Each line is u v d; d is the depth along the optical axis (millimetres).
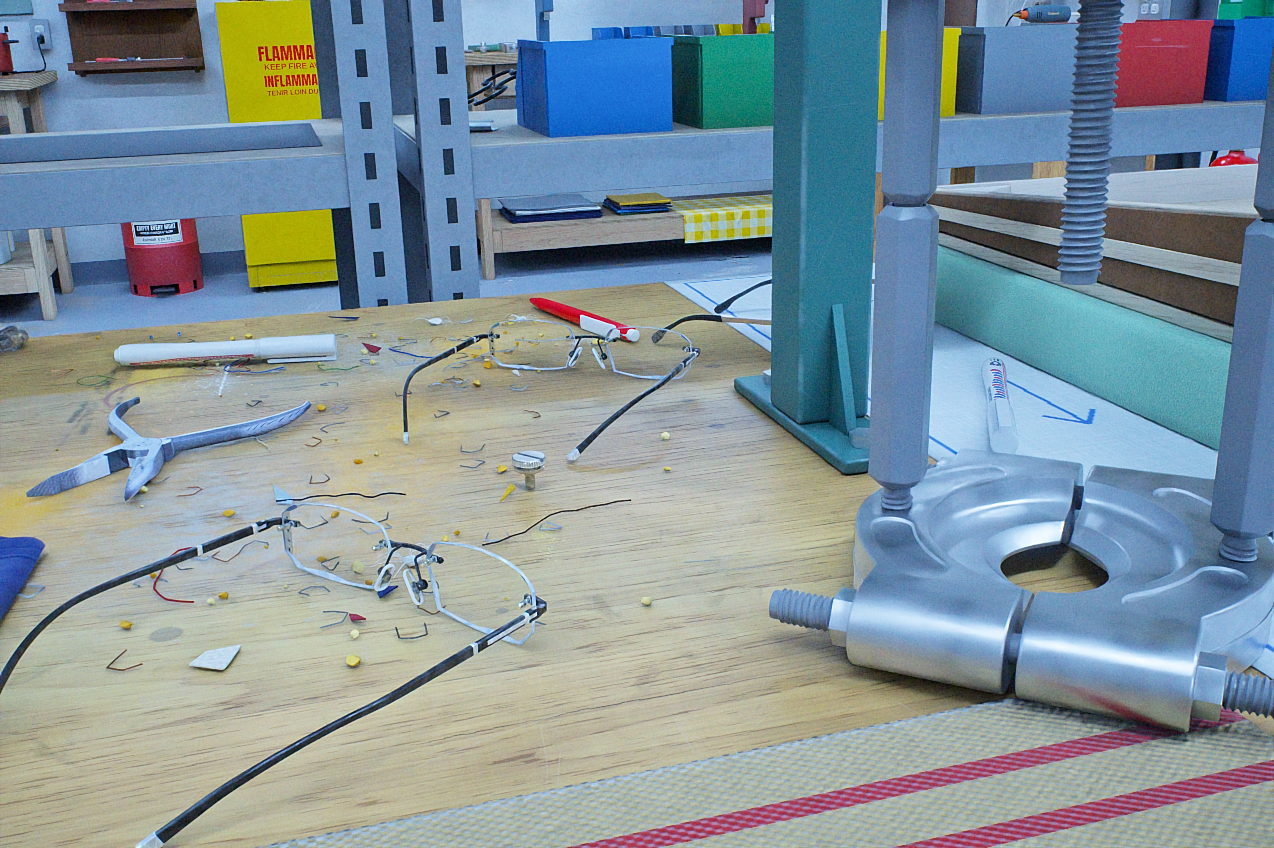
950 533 480
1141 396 658
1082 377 705
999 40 1104
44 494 589
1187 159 1545
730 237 5414
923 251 441
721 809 348
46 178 898
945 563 431
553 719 398
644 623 458
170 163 921
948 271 835
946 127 1086
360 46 929
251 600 484
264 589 493
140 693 419
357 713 361
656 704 405
